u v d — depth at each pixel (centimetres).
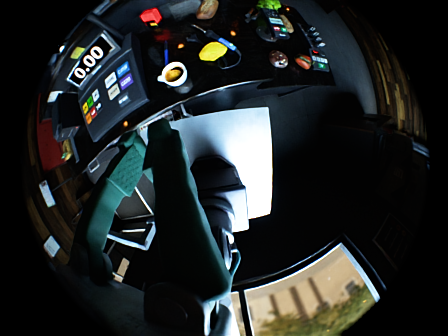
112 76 17.8
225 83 29.0
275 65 37.1
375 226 27.3
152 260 74.6
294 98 112.2
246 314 28.3
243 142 45.5
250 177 50.8
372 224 31.0
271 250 66.0
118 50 13.4
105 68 14.9
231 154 46.7
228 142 45.0
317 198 90.2
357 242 31.9
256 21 27.5
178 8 13.8
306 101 113.6
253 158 48.0
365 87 96.0
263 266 56.4
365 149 57.9
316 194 95.2
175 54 23.8
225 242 13.6
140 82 22.5
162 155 5.3
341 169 100.2
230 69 27.5
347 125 79.0
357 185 71.0
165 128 6.1
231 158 47.3
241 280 49.8
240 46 24.5
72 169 29.6
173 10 13.9
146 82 25.8
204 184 31.6
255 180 51.6
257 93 76.8
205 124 42.0
